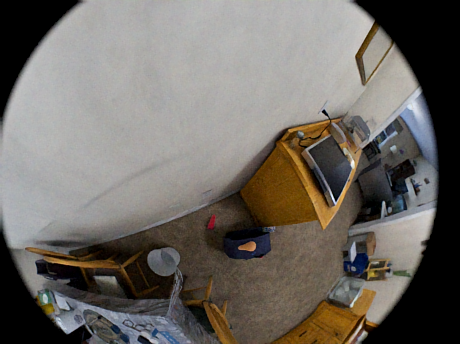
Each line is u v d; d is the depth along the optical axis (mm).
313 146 445
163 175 376
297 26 60
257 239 728
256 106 278
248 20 65
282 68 173
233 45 111
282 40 101
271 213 813
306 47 108
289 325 460
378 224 463
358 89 315
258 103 270
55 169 89
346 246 884
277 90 241
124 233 869
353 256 679
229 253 792
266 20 62
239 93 220
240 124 325
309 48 108
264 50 126
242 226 1125
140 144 222
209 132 302
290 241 1066
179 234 1047
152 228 1036
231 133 347
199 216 1136
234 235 892
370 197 1028
